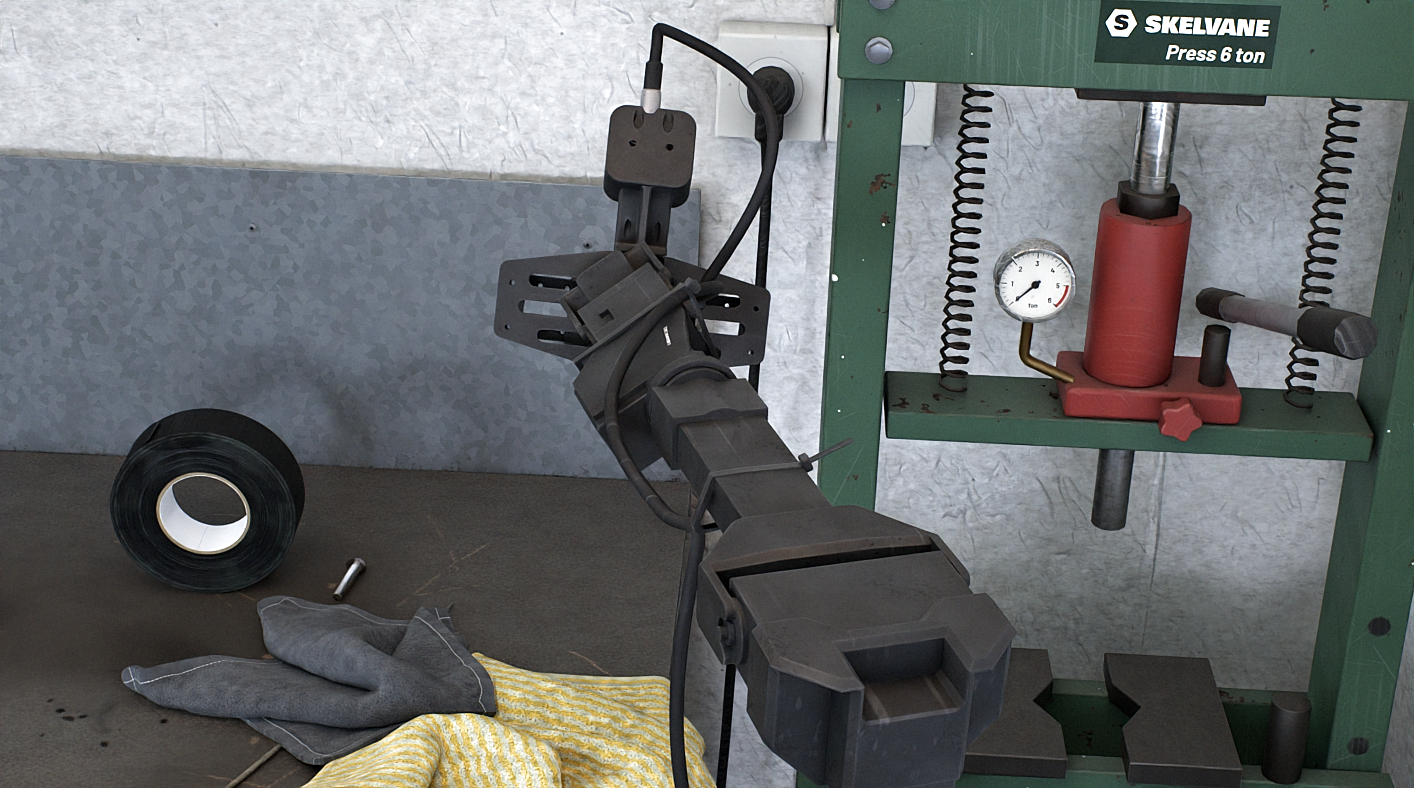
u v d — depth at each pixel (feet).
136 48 5.844
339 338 6.063
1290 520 6.281
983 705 2.783
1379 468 5.062
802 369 6.147
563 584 5.661
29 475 6.104
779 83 5.587
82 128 5.941
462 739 4.782
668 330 3.493
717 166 5.913
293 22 5.798
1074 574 6.380
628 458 3.290
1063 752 5.302
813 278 6.034
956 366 6.126
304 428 6.180
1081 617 6.437
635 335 3.462
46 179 5.906
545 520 5.966
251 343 6.079
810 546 2.921
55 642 5.341
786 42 5.631
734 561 2.889
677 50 5.787
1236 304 4.736
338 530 5.879
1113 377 5.037
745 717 6.623
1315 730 5.509
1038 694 5.530
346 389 6.125
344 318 6.037
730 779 6.716
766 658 2.668
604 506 6.049
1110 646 6.473
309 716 4.983
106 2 5.797
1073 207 5.922
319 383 6.121
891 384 5.200
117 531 5.490
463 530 5.901
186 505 5.978
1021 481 6.264
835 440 5.085
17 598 5.519
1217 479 6.237
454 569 5.712
